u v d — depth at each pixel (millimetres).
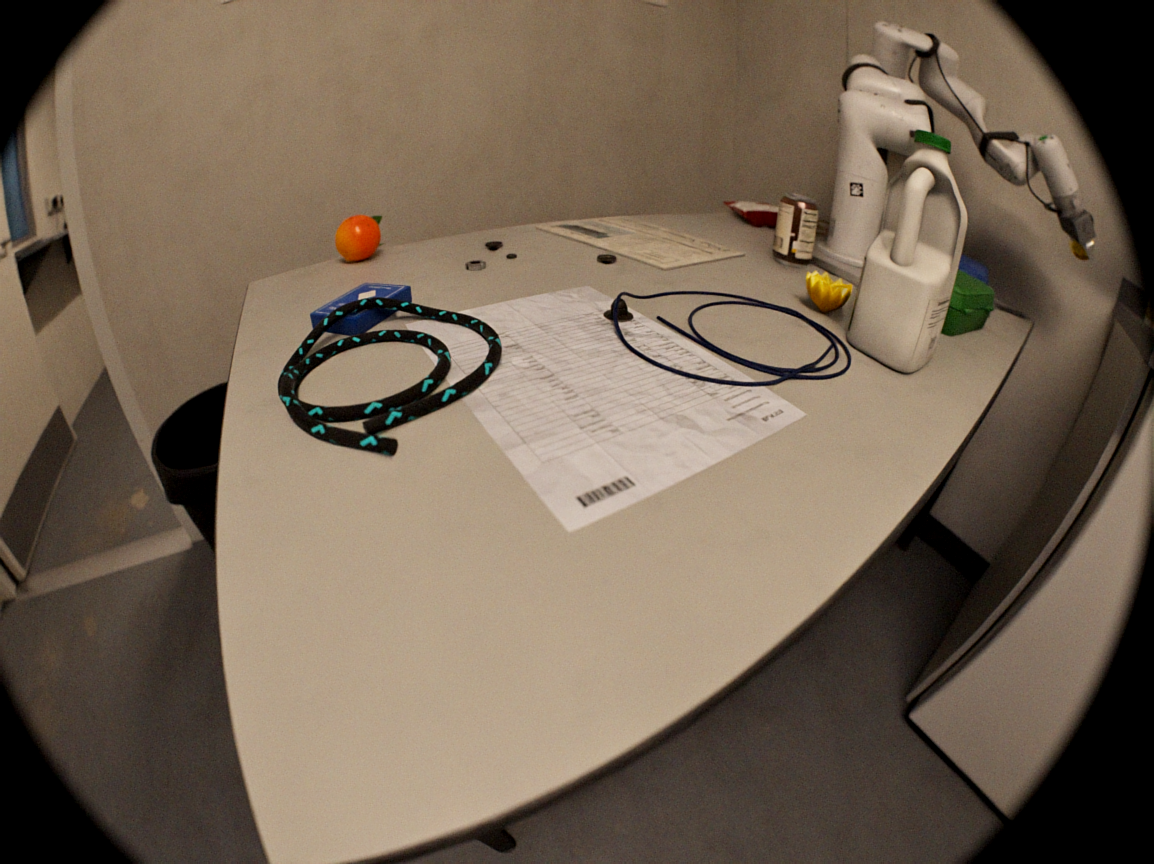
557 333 427
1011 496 810
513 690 167
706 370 376
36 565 858
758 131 1236
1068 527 388
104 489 1219
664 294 513
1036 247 606
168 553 1041
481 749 145
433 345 391
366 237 613
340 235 606
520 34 877
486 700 163
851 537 226
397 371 372
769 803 604
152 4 407
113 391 1820
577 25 917
